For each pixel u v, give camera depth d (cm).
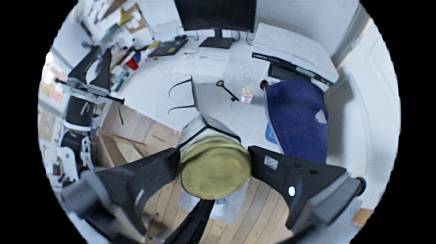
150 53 63.0
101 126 138.7
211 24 44.5
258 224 64.2
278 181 5.6
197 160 6.5
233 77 42.8
